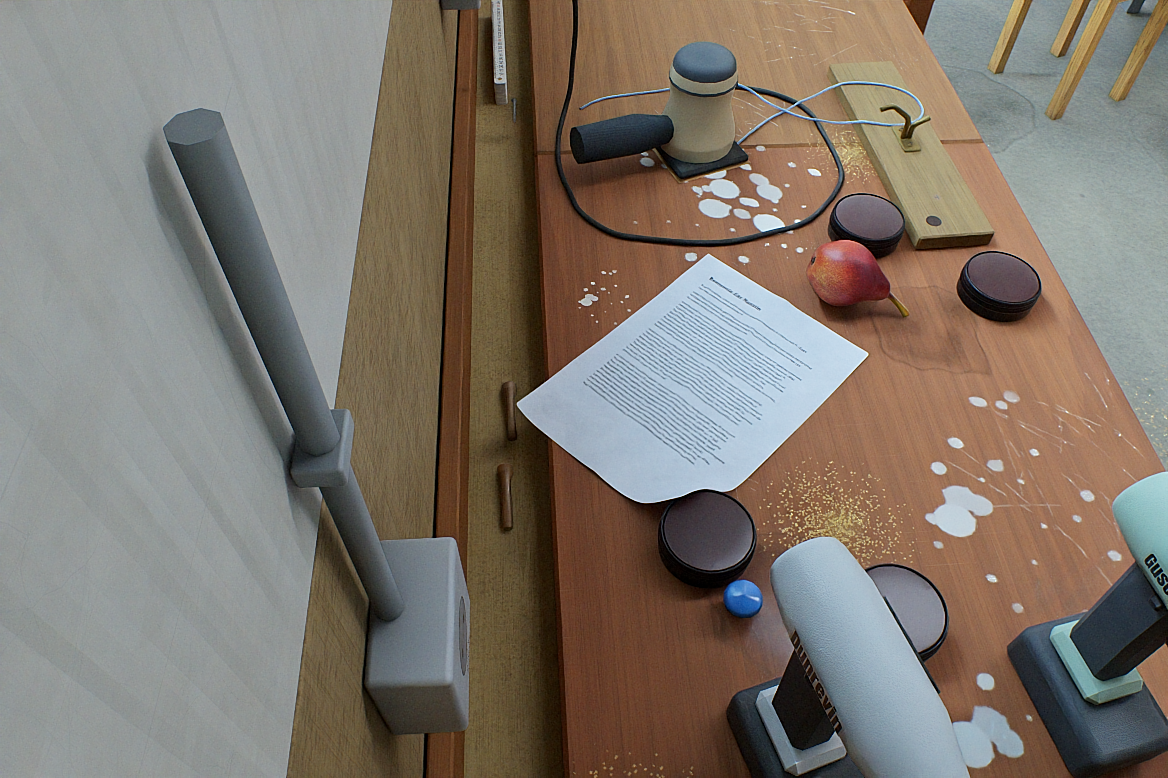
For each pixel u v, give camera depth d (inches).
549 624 29.61
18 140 6.41
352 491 13.99
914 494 30.78
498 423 34.72
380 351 20.89
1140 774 24.94
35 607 6.37
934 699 17.84
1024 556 29.30
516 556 31.16
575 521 30.04
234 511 10.65
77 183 7.26
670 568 28.60
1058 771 25.02
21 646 6.17
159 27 9.00
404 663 17.25
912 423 32.68
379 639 17.55
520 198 43.06
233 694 10.27
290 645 12.63
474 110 46.10
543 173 41.49
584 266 37.66
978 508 30.37
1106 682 24.18
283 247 13.24
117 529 7.69
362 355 18.77
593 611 28.03
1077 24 108.22
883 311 36.19
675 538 28.39
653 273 37.43
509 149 45.45
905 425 32.62
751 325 35.46
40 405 6.58
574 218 39.55
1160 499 20.80
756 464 31.41
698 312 36.02
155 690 8.25
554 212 39.79
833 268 34.43
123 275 8.03
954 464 31.57
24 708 6.15
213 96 10.52
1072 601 28.30
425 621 17.79
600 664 26.97
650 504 30.47
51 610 6.58
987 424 32.68
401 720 18.66
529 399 32.98
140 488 8.18
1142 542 20.89
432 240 32.28
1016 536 29.77
